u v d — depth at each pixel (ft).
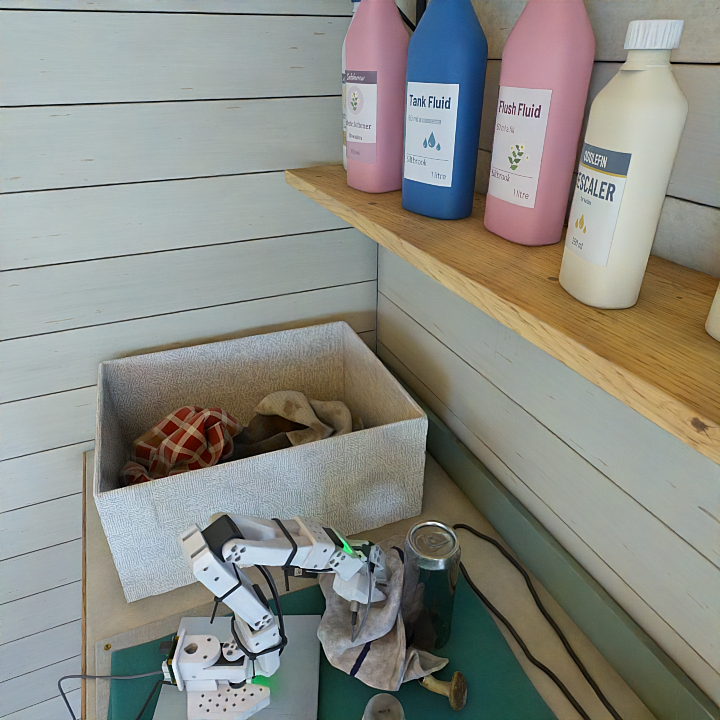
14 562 3.641
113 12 2.545
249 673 2.064
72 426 3.374
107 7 2.526
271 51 2.879
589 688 2.171
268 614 1.904
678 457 1.813
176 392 3.388
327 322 3.771
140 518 2.317
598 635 2.282
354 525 2.830
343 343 3.668
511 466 2.724
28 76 2.525
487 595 2.543
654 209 1.244
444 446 3.227
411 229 1.996
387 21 2.195
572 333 1.260
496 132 1.821
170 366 3.296
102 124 2.725
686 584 1.885
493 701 2.104
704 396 1.029
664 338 1.237
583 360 1.213
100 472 2.329
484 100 2.359
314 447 2.486
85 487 3.186
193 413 3.054
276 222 3.307
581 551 2.361
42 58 2.516
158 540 2.408
